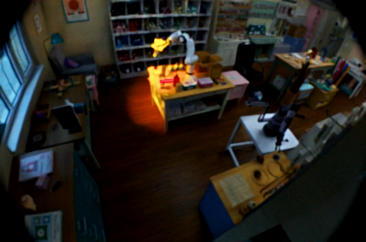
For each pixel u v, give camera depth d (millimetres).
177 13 3582
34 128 1806
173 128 3005
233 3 3944
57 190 1206
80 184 1488
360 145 403
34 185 1202
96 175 2269
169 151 2655
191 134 2940
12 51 1677
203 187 2288
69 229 1029
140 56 3995
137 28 3596
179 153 2644
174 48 4219
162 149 2671
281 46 5188
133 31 3370
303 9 4948
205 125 3122
